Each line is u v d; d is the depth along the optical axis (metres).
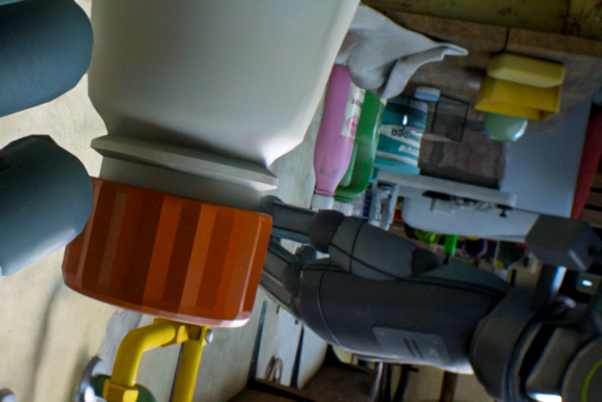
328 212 0.549
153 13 0.152
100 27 0.161
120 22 0.156
